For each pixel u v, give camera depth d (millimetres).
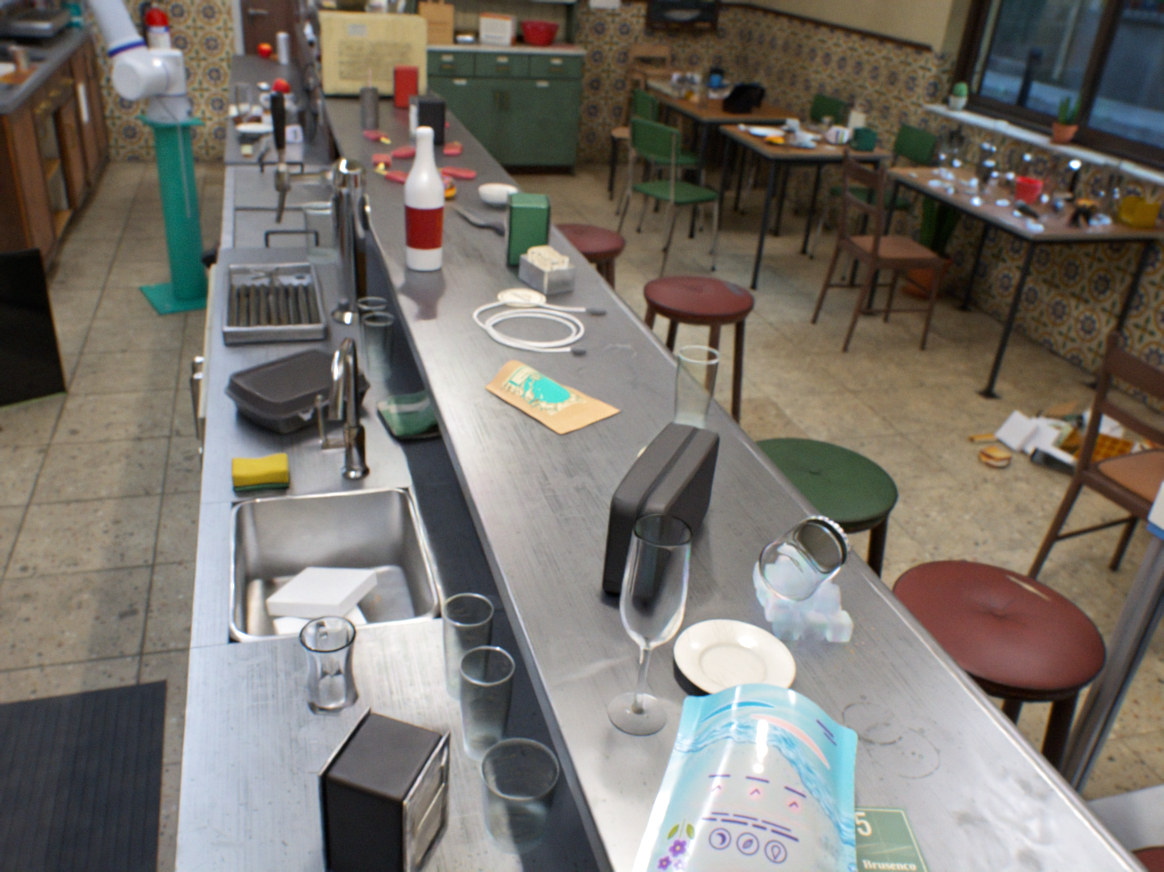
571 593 1124
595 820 846
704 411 1564
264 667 1244
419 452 1753
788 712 861
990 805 889
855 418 4067
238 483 1592
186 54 6757
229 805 1054
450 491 1644
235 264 2561
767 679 1005
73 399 3765
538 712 1206
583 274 2116
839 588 1167
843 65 6455
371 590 1649
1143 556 3281
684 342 4676
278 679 1226
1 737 2270
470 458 1383
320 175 2109
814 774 826
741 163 6720
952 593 1724
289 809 1054
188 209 4452
